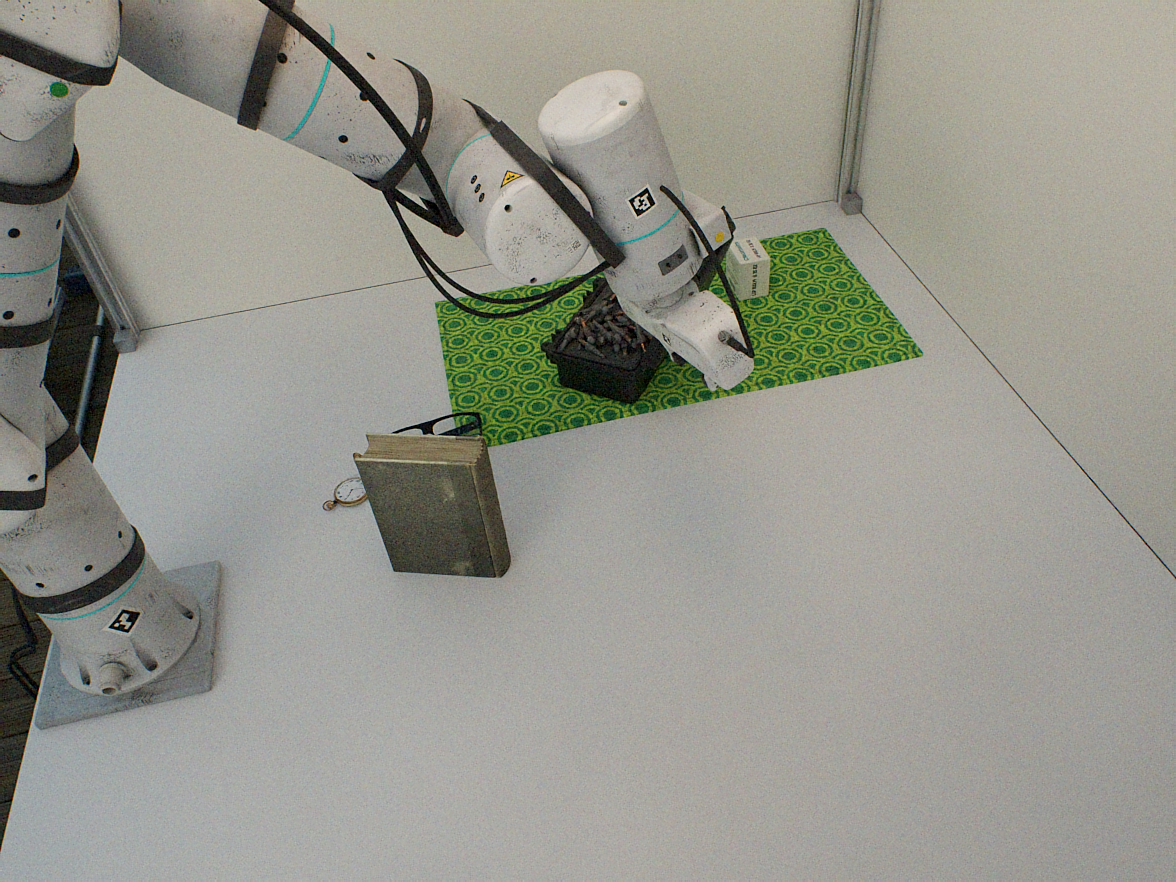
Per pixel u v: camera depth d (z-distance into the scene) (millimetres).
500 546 1131
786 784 944
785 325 1473
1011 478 1213
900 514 1185
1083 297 1143
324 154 813
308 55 751
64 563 949
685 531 1192
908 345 1414
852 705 1001
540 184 783
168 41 709
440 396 1421
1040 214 1191
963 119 1317
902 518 1180
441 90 849
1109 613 1057
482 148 847
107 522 979
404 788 973
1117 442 1136
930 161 1427
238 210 1506
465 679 1061
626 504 1233
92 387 2666
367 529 1238
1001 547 1135
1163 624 1042
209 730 1040
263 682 1080
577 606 1122
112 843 955
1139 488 1114
